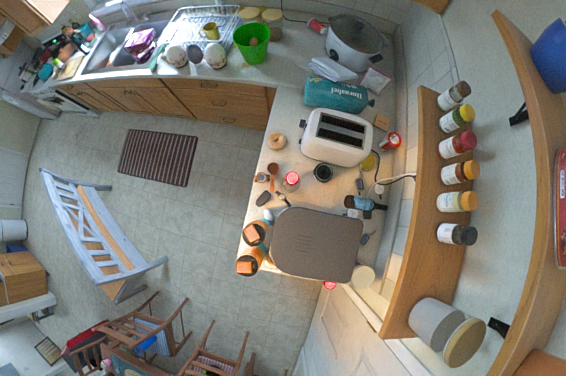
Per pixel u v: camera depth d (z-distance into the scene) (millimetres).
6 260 1071
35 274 1410
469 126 416
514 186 263
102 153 1879
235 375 1055
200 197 1808
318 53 974
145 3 952
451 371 251
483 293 280
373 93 944
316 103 882
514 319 99
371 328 693
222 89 1153
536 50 102
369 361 620
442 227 366
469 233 286
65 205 1002
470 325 202
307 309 1681
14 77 915
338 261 534
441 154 395
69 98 1381
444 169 383
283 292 1704
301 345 1634
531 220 204
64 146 1911
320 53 974
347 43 780
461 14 385
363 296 896
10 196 1537
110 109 1760
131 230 1777
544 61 94
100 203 1495
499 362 87
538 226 108
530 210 210
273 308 1686
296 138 919
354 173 898
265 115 1432
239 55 978
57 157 1897
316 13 1007
